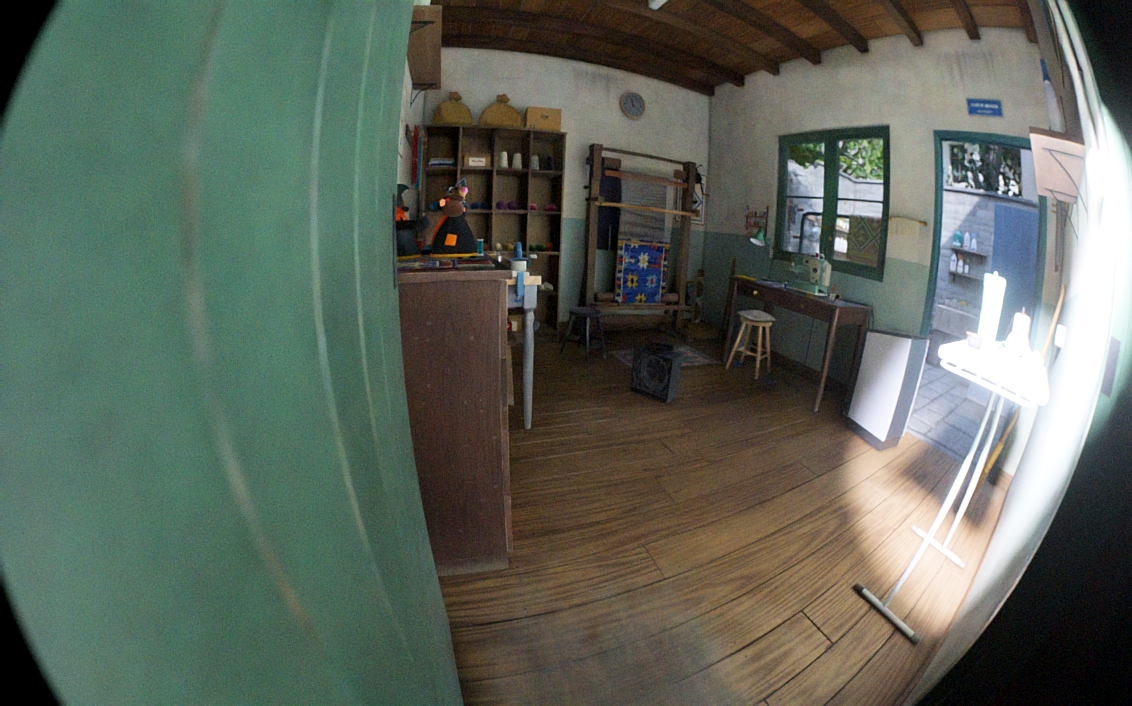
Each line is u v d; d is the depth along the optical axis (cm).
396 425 51.1
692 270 435.4
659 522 138.8
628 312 423.3
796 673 69.5
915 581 85.1
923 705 28.4
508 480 105.0
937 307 342.5
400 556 37.0
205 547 5.6
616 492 157.2
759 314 291.5
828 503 140.4
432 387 90.4
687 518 140.5
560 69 322.7
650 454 186.9
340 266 23.5
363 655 15.6
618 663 81.9
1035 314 93.1
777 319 329.2
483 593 103.4
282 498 11.3
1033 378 39.9
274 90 9.6
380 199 41.4
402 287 81.6
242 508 8.1
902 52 145.0
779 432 207.1
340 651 12.6
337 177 21.2
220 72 5.7
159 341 5.0
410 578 40.8
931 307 180.2
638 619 96.3
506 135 319.6
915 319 189.2
